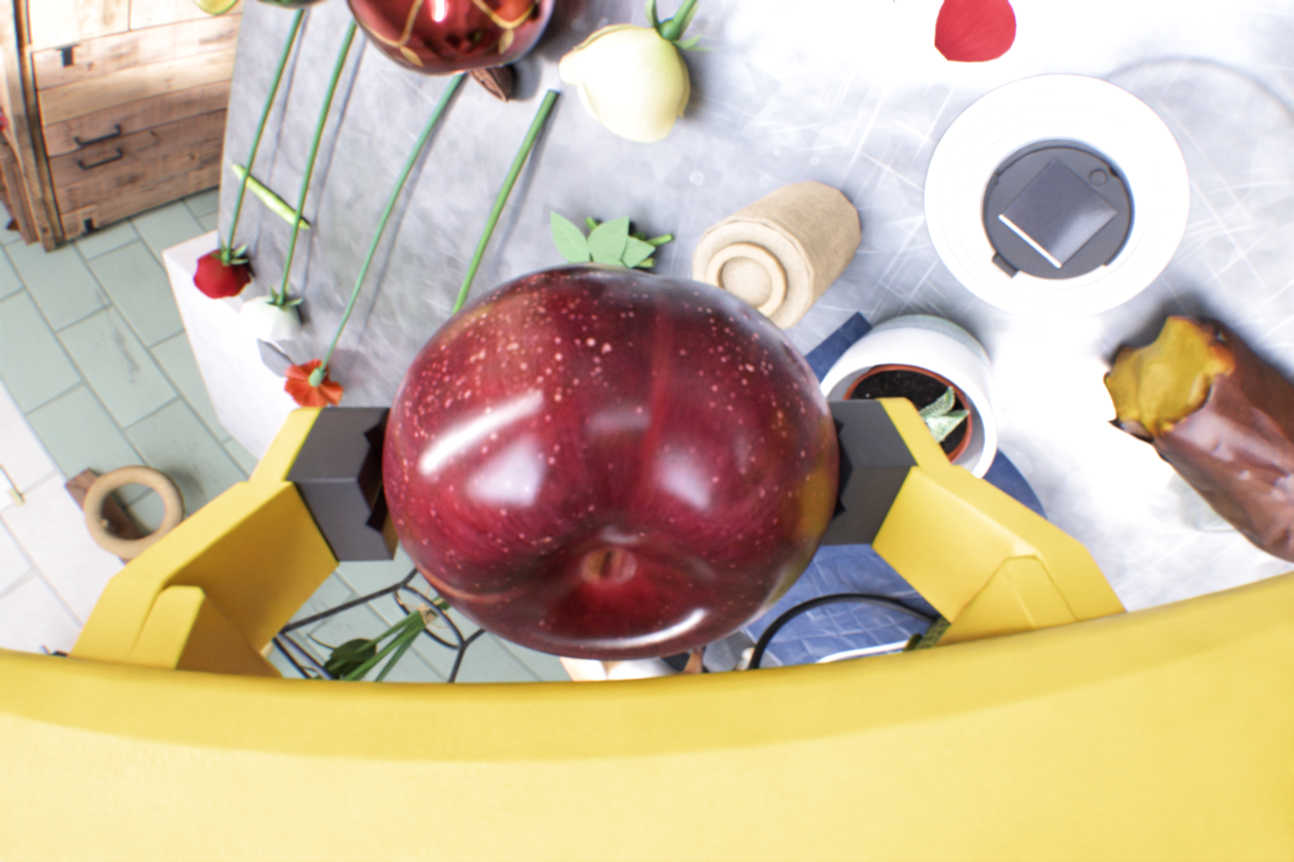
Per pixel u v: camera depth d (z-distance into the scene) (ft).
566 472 0.180
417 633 1.670
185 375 4.846
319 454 0.226
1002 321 0.840
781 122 0.834
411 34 0.695
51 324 4.157
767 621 1.567
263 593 0.211
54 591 3.505
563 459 0.179
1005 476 0.977
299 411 0.245
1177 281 0.671
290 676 4.413
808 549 0.222
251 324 1.786
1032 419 0.900
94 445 4.107
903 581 1.242
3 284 3.931
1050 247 0.663
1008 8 0.589
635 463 0.187
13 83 2.733
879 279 0.905
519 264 1.268
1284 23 0.429
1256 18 0.445
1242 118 0.519
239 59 1.327
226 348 2.914
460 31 0.703
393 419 0.208
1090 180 0.598
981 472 0.771
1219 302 0.651
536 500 0.179
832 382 0.812
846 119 0.786
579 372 0.182
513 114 1.047
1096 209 0.608
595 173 1.043
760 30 0.763
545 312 0.190
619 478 0.187
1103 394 0.814
